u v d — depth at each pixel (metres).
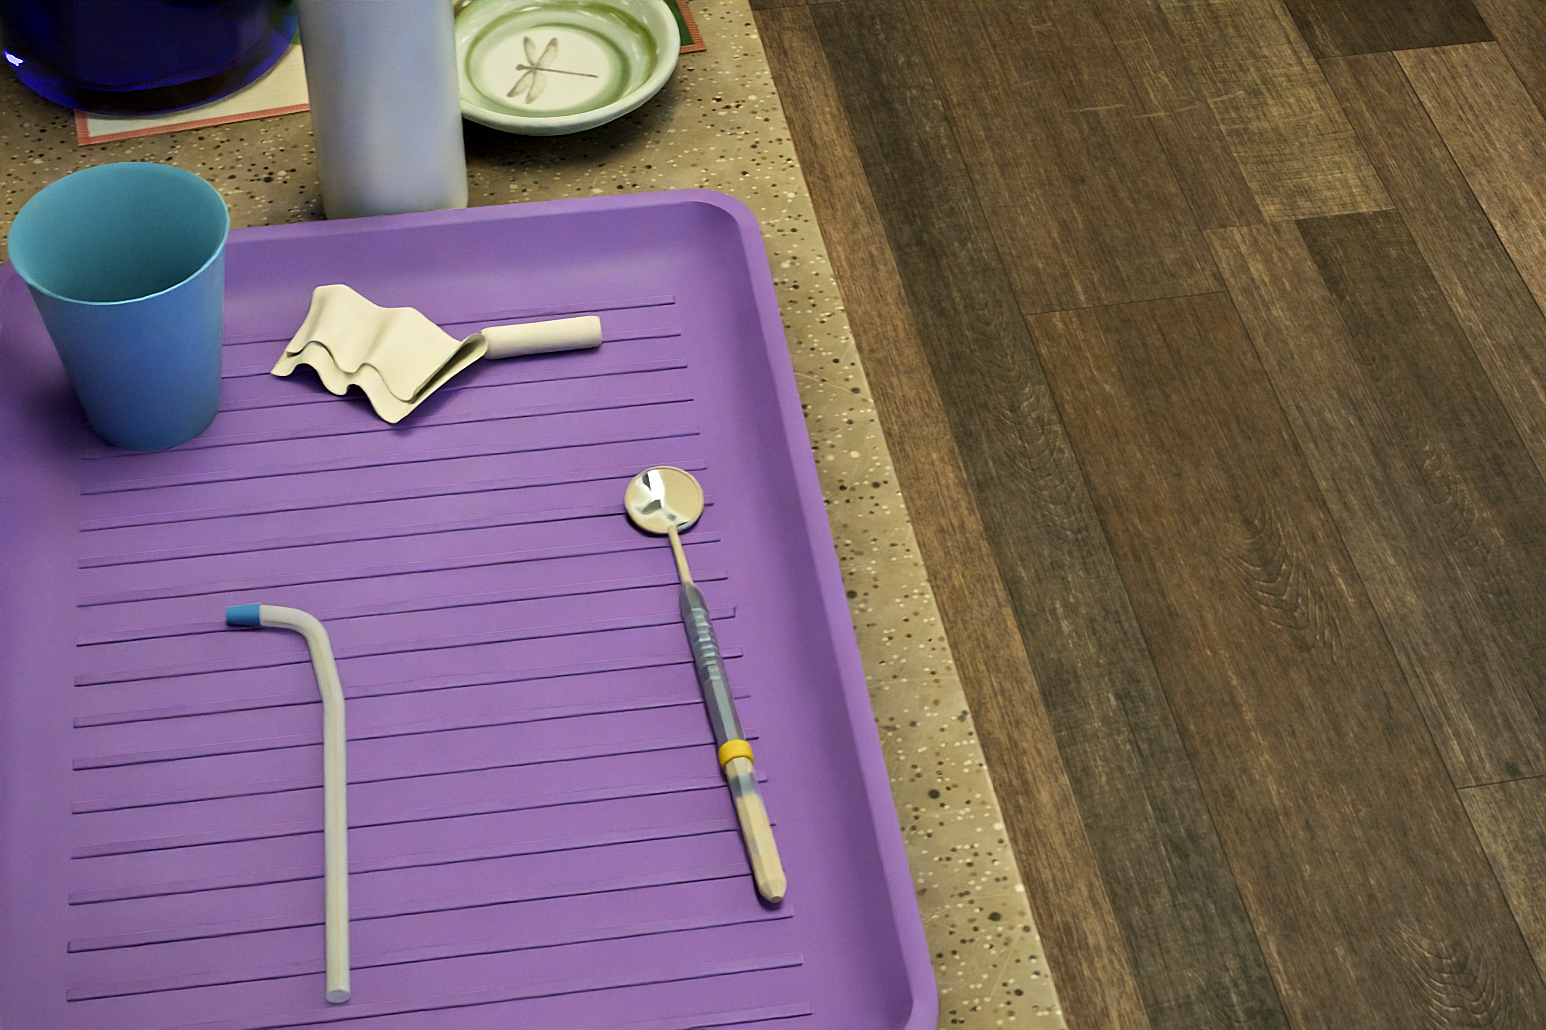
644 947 0.721
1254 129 2.439
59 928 0.721
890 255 2.310
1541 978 1.810
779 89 2.467
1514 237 2.342
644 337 0.885
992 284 2.286
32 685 0.778
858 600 0.812
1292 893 1.855
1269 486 2.126
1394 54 2.522
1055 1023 0.710
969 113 2.447
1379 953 1.822
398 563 0.815
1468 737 1.953
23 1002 0.704
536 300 0.898
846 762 0.749
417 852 0.741
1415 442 2.164
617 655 0.791
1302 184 2.386
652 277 0.907
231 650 0.790
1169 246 2.325
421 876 0.735
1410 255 2.323
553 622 0.800
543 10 0.995
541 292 0.901
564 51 0.982
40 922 0.722
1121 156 2.409
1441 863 1.875
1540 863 1.876
